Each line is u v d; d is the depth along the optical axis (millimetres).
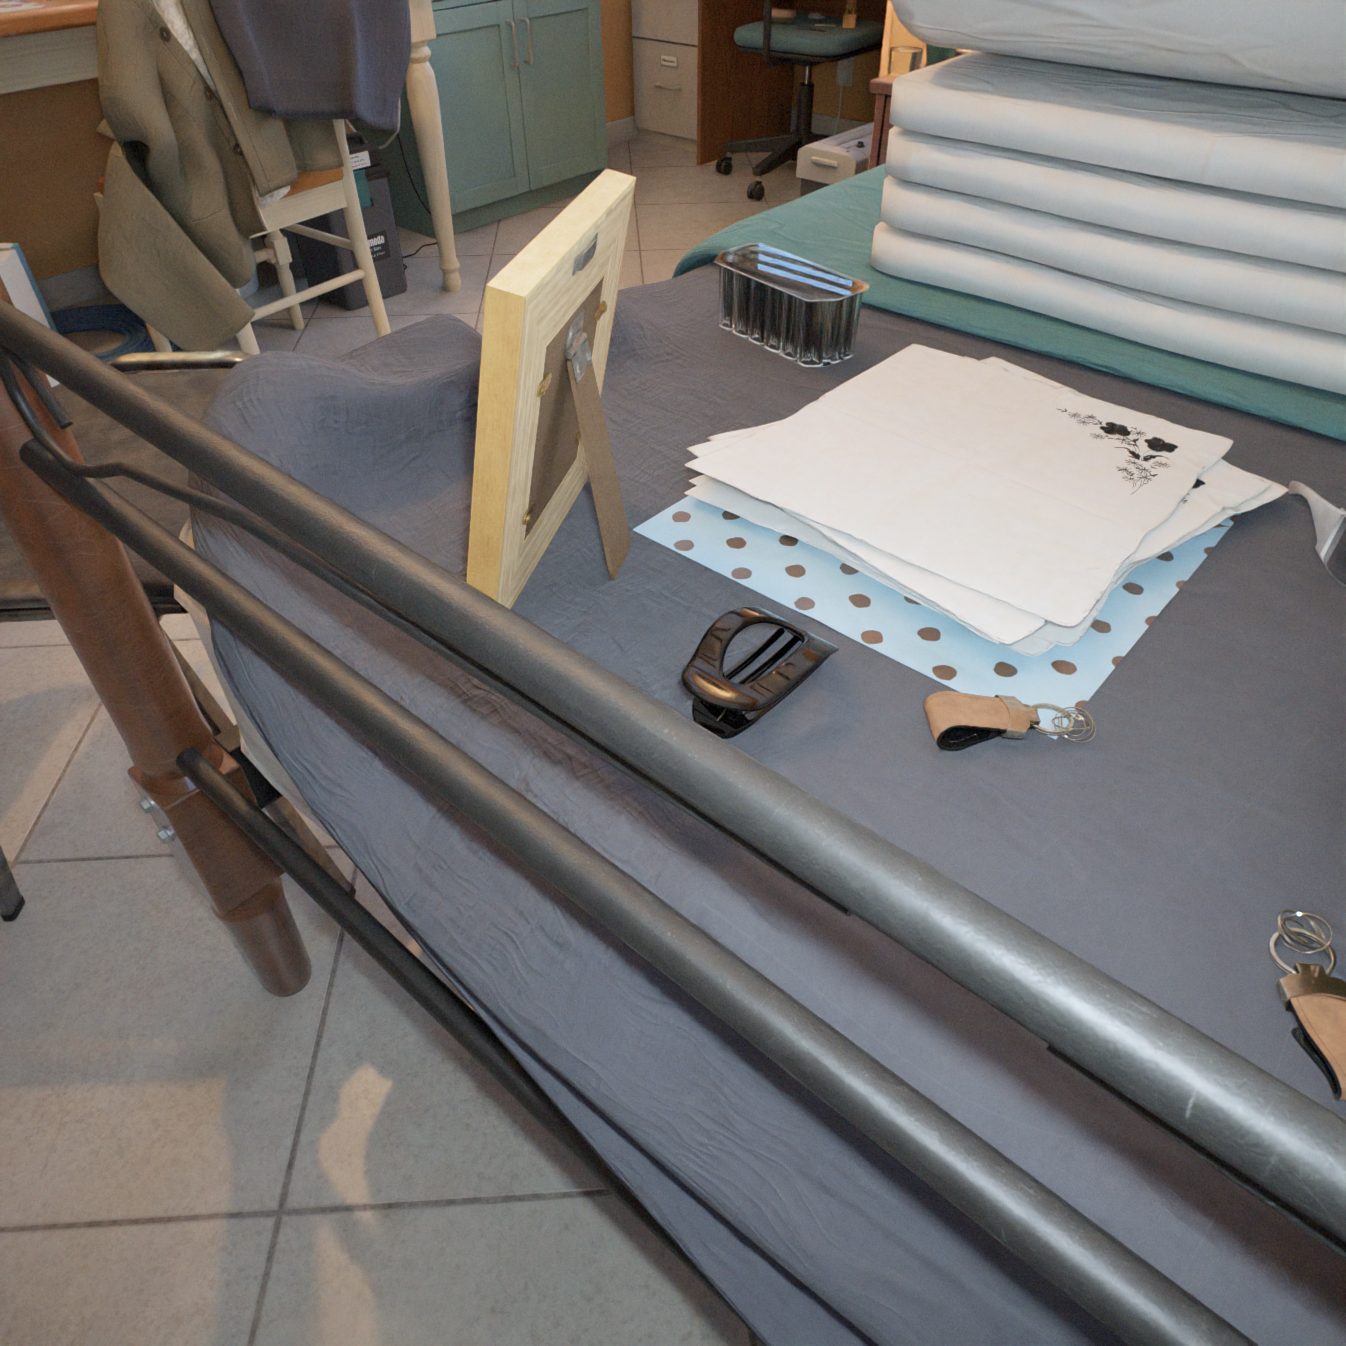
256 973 1096
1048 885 452
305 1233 943
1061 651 575
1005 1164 303
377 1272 917
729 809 278
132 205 1710
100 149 2604
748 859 455
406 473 711
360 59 1896
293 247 2779
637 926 370
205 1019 1110
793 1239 432
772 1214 436
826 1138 422
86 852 1289
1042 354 882
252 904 1009
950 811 485
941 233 921
